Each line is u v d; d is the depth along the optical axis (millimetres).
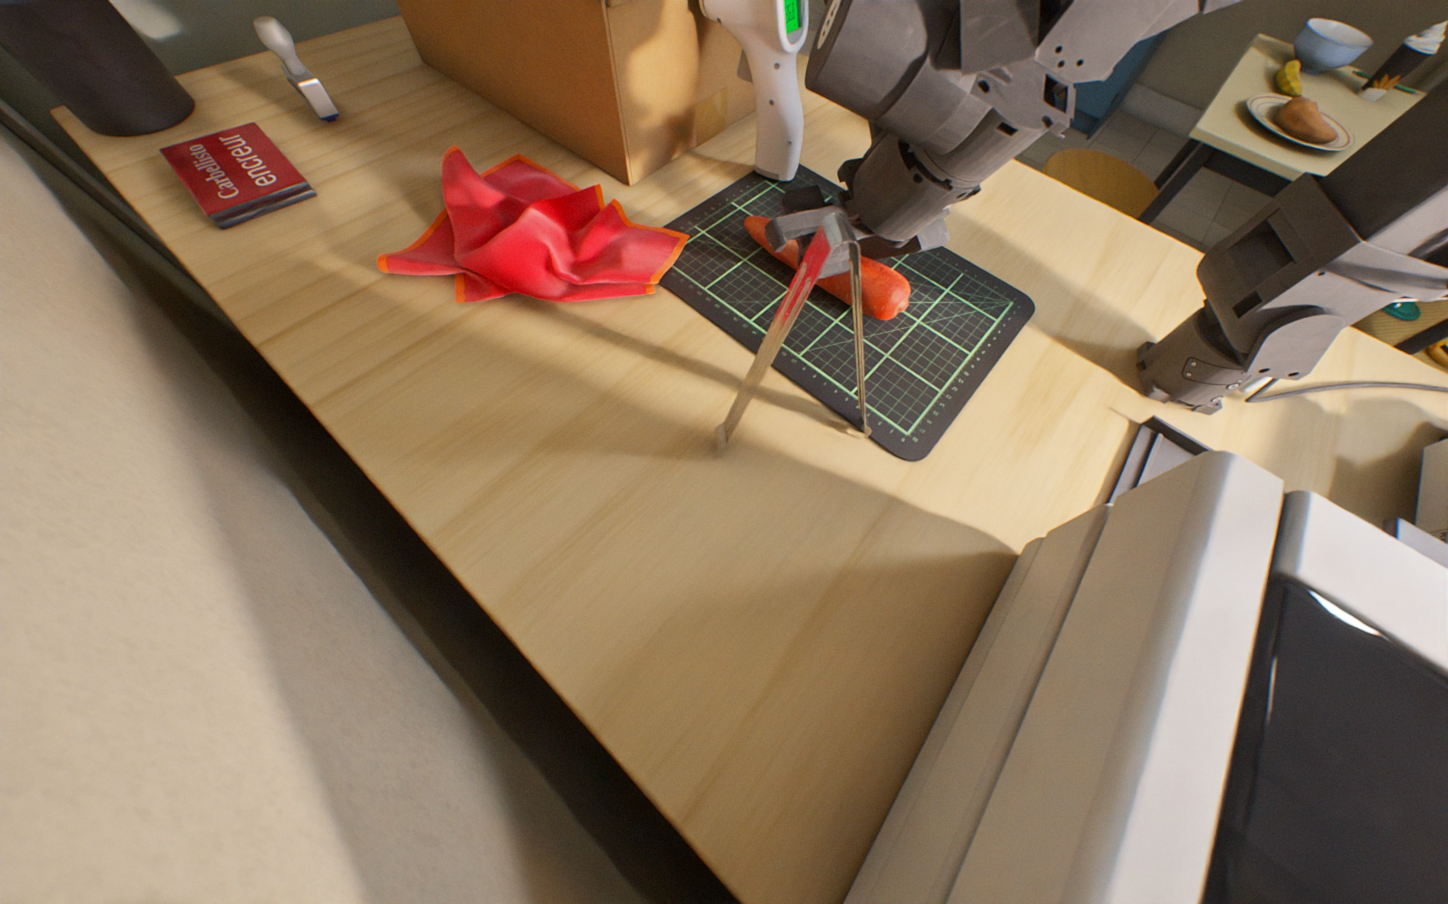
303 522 308
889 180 276
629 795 415
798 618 283
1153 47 2120
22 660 109
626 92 405
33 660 111
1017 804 157
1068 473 351
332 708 184
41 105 560
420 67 542
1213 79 2259
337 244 398
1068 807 137
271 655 180
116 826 98
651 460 326
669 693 258
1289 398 408
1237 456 187
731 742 250
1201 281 340
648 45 397
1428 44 984
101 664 123
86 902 86
